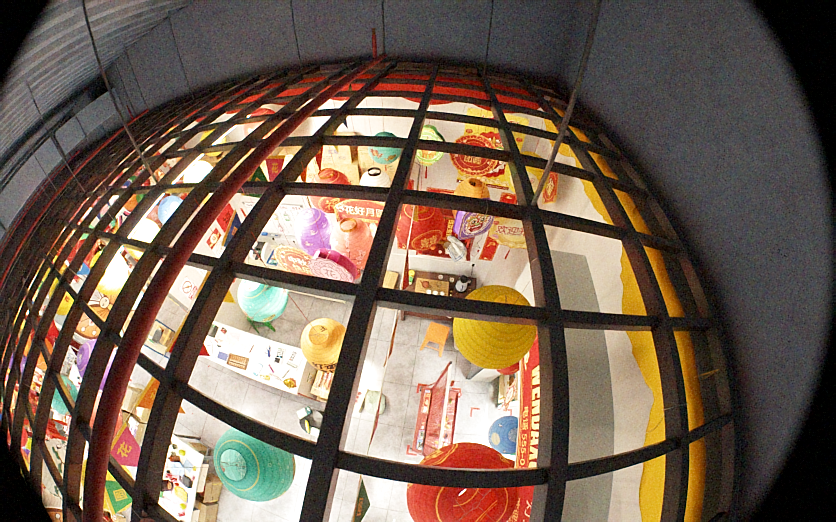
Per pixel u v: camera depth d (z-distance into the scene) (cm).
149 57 130.8
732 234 28.9
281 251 132.3
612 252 89.8
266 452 48.1
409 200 57.0
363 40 143.8
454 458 56.4
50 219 71.7
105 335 30.8
